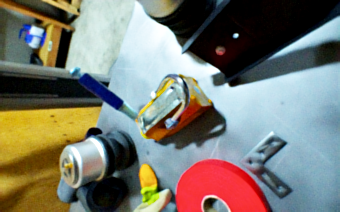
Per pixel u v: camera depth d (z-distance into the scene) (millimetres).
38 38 1968
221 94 232
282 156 193
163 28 286
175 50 274
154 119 214
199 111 219
